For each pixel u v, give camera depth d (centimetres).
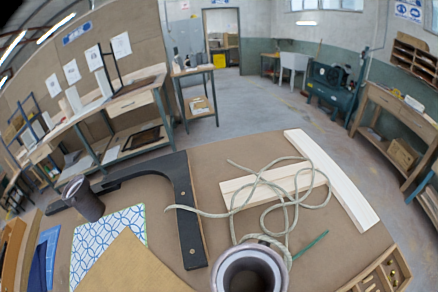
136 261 28.7
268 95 277.4
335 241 30.4
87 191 30.4
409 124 90.2
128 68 130.3
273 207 35.5
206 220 35.6
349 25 120.0
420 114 72.9
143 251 30.3
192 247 27.9
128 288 24.8
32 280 18.1
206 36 294.7
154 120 187.3
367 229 30.4
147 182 44.0
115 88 139.0
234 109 234.7
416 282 62.2
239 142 53.5
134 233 33.3
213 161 47.9
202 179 43.5
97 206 34.7
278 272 18.5
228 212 36.2
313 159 44.5
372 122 173.3
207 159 48.7
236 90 302.1
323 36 180.2
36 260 23.0
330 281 25.2
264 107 237.5
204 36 285.4
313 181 38.1
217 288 17.2
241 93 287.1
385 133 161.4
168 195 40.5
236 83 342.3
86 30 64.8
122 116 172.5
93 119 154.2
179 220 31.5
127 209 37.7
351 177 137.3
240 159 47.9
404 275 20.9
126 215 36.5
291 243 31.2
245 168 43.2
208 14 357.4
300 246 30.6
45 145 85.6
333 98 190.8
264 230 32.8
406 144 121.8
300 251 29.4
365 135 157.8
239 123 203.8
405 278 20.5
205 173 44.9
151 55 130.4
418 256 75.1
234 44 467.2
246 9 243.4
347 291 22.9
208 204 38.3
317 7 148.4
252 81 353.0
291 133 53.5
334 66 170.7
